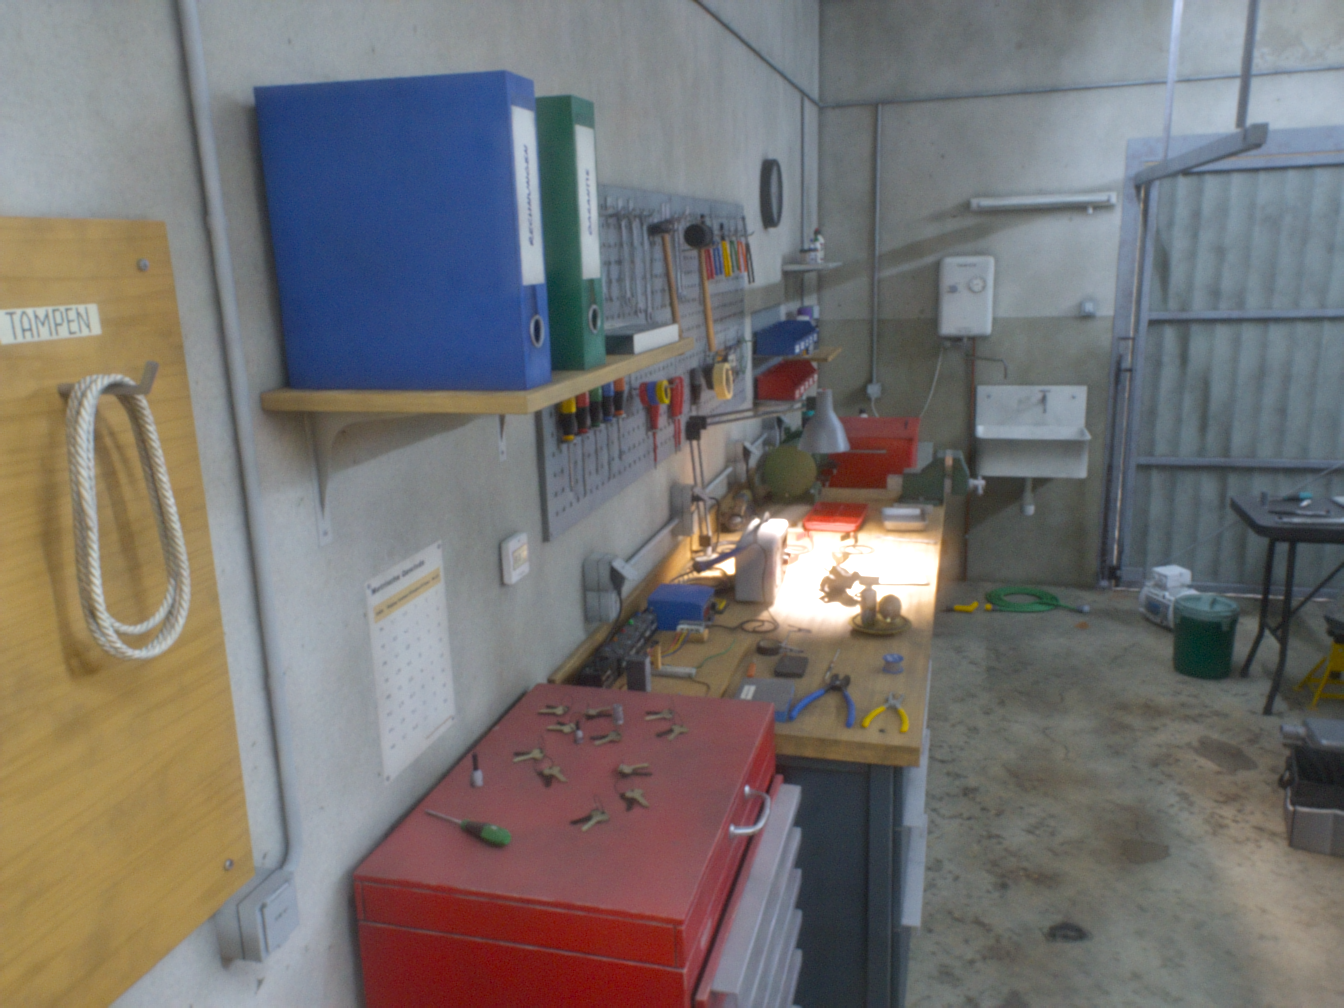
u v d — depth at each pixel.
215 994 1.136
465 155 1.075
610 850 1.376
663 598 2.403
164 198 1.023
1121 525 5.238
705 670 2.158
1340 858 3.058
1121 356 5.074
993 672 4.398
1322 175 4.745
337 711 1.334
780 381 3.833
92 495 0.870
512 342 1.110
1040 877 2.992
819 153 5.267
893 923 2.034
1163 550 5.288
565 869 1.338
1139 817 3.286
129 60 0.978
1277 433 5.032
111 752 0.965
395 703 1.470
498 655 1.794
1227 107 4.771
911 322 5.341
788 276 4.445
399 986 1.371
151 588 1.004
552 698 1.847
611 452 2.290
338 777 1.342
